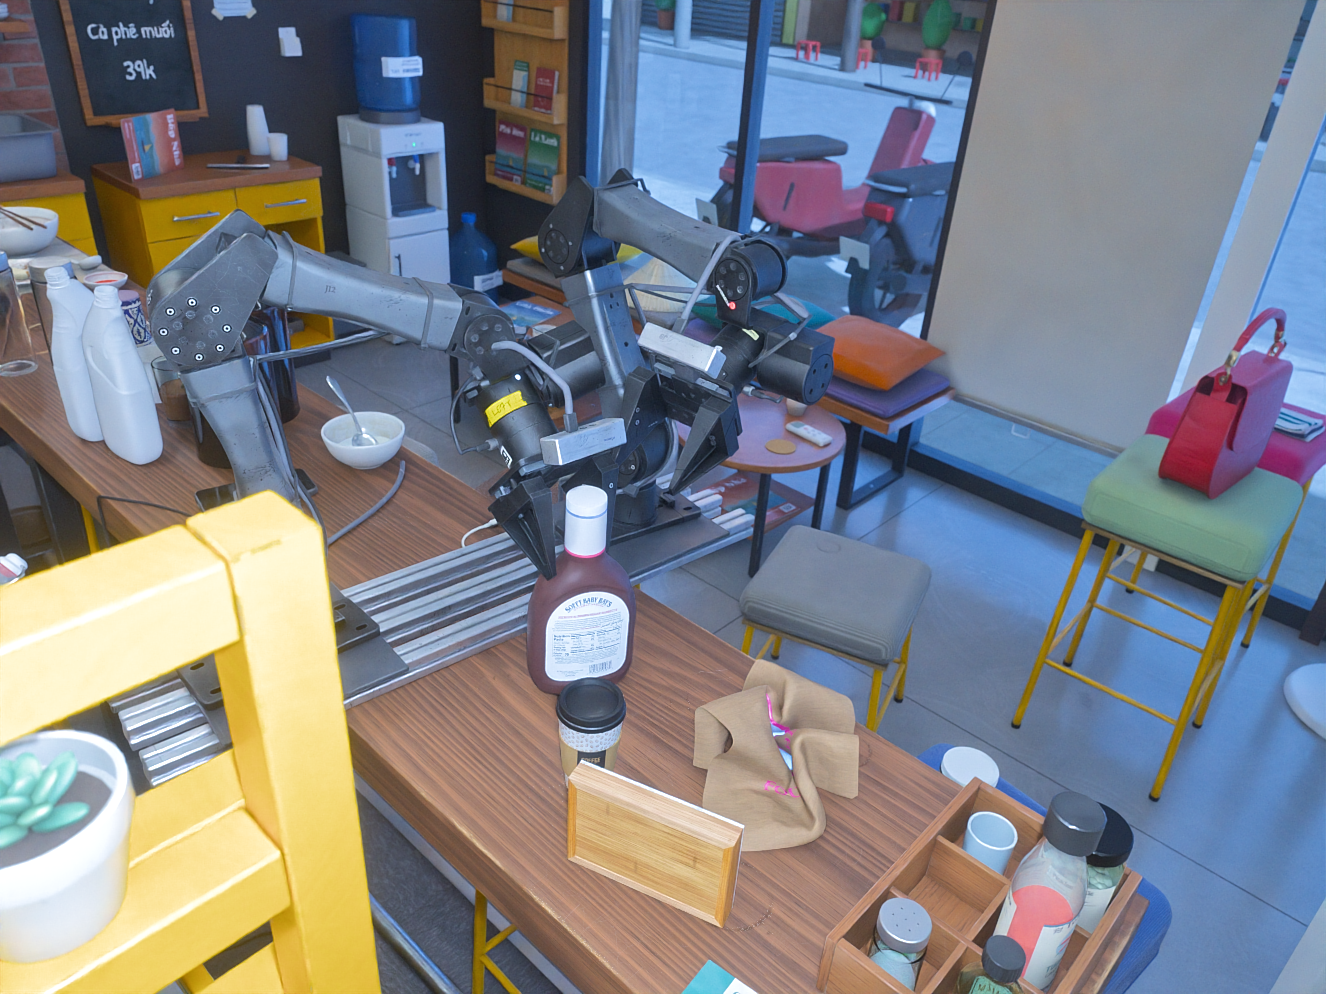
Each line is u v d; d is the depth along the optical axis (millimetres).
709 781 952
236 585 395
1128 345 3108
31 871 378
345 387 4165
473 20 4657
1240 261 2840
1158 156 2875
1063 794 720
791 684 1000
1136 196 2950
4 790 399
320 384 4175
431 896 2056
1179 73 2771
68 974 411
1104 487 2232
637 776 973
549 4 4329
